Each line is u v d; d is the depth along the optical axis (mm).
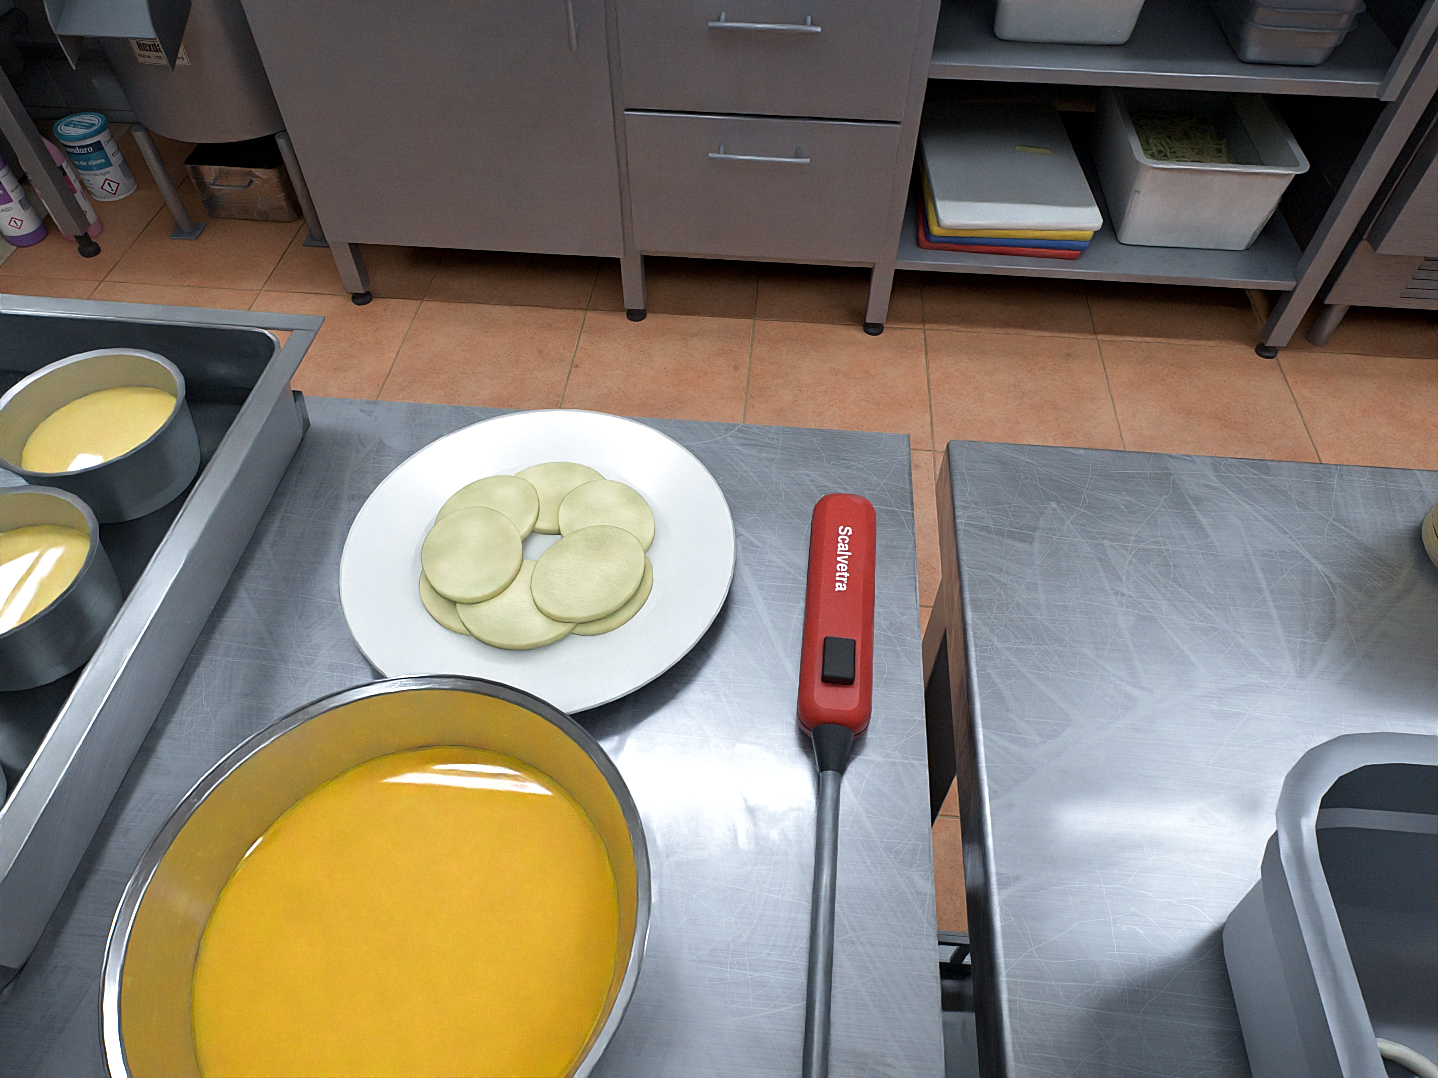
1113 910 355
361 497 481
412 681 339
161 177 2013
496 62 1546
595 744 323
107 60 2247
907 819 376
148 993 285
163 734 398
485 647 415
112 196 2197
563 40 1510
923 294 2004
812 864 365
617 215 1744
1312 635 432
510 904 321
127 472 431
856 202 1684
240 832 326
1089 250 1815
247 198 2114
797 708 394
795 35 1475
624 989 276
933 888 360
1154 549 463
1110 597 444
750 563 456
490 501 456
